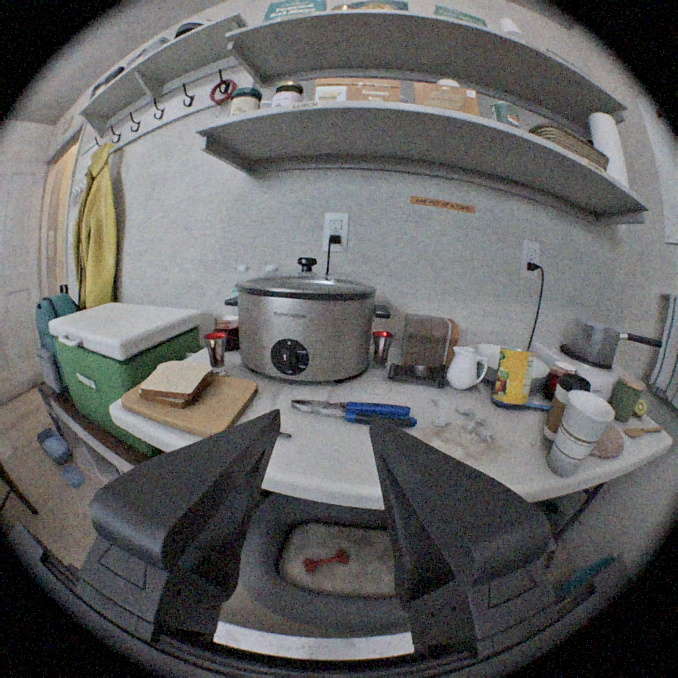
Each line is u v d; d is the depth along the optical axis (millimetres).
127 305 736
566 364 412
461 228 628
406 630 354
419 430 355
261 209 707
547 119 440
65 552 259
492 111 352
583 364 418
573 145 287
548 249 583
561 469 214
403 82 518
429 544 54
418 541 56
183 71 535
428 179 607
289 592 459
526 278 624
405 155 563
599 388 351
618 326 559
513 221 588
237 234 739
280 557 640
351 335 461
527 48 203
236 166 597
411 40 340
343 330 449
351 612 402
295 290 418
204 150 453
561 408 274
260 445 77
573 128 404
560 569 372
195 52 439
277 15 334
